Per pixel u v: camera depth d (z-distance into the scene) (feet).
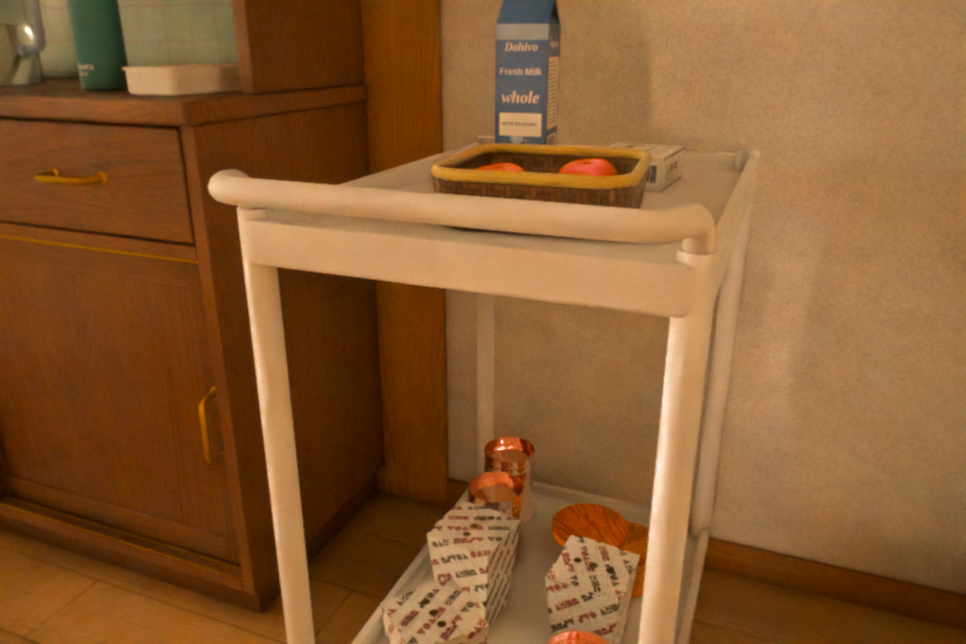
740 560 4.537
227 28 4.616
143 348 3.913
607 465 4.697
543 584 3.884
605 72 3.915
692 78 3.766
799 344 4.003
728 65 3.685
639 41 3.802
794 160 3.715
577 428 4.690
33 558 4.744
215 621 4.228
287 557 2.699
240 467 3.810
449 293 4.715
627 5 3.768
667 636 2.198
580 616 3.191
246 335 3.712
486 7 4.036
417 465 5.228
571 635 3.012
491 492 3.967
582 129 4.059
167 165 3.305
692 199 2.918
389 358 5.012
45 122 3.497
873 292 3.779
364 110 4.451
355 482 4.973
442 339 4.806
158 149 3.294
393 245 2.086
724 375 3.868
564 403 4.665
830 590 4.380
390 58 4.299
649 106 3.889
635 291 1.865
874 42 3.425
